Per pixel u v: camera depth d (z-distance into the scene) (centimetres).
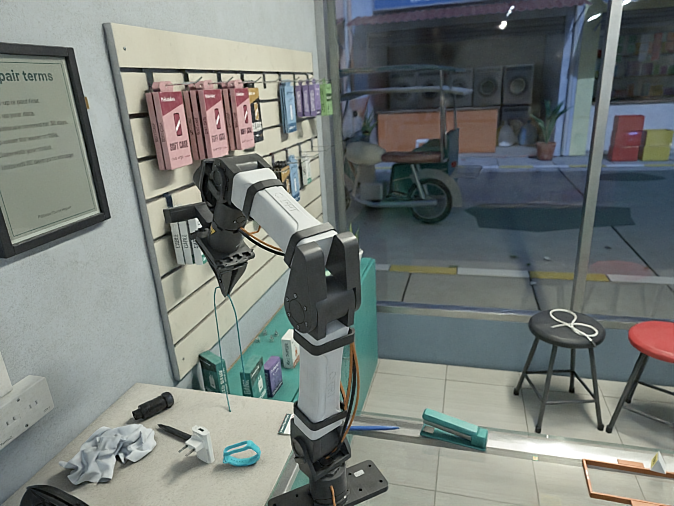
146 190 115.2
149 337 121.5
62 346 95.2
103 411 106.8
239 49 157.9
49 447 93.1
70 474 88.5
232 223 79.2
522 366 271.4
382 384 269.3
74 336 98.0
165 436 97.5
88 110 99.2
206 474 87.2
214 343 149.6
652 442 216.7
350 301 65.6
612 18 205.1
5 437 80.1
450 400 252.8
